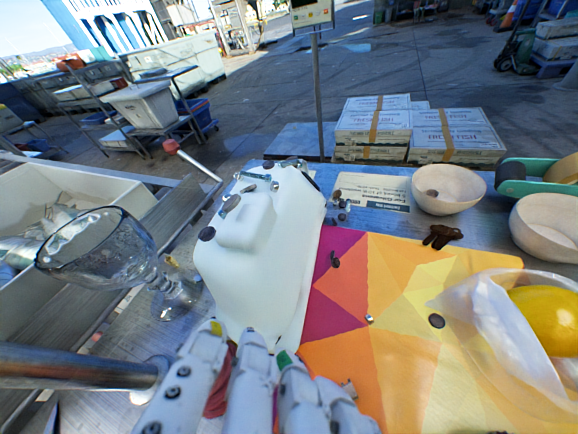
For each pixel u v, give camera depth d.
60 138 4.588
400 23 7.616
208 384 0.056
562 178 0.265
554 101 2.080
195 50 4.932
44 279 0.244
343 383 0.204
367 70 4.052
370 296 0.262
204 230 0.184
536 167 0.311
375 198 0.382
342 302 0.263
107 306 0.310
